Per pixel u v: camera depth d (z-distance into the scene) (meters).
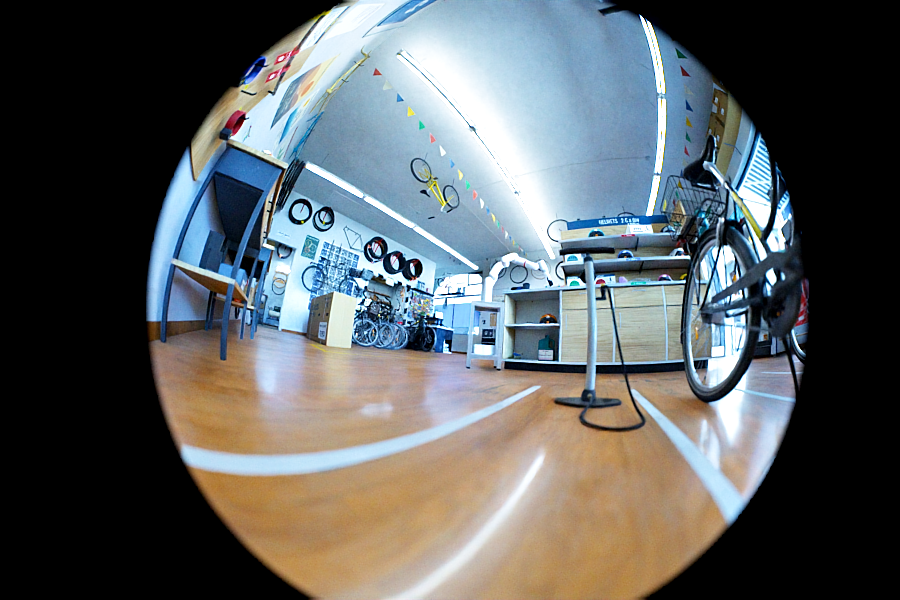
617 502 0.141
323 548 0.051
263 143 0.587
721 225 0.303
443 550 0.099
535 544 0.106
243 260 1.217
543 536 0.116
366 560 0.061
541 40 0.847
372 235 5.827
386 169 3.400
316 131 1.989
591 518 0.128
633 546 0.058
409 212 4.997
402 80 1.525
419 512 0.153
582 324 1.917
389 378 1.001
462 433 0.425
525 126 2.390
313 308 3.011
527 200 4.296
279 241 3.285
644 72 0.696
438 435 0.397
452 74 1.524
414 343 6.227
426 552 0.092
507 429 0.465
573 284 2.128
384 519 0.126
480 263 7.889
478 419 0.534
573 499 0.174
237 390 0.240
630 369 1.599
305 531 0.059
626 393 0.788
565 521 0.134
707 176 0.321
